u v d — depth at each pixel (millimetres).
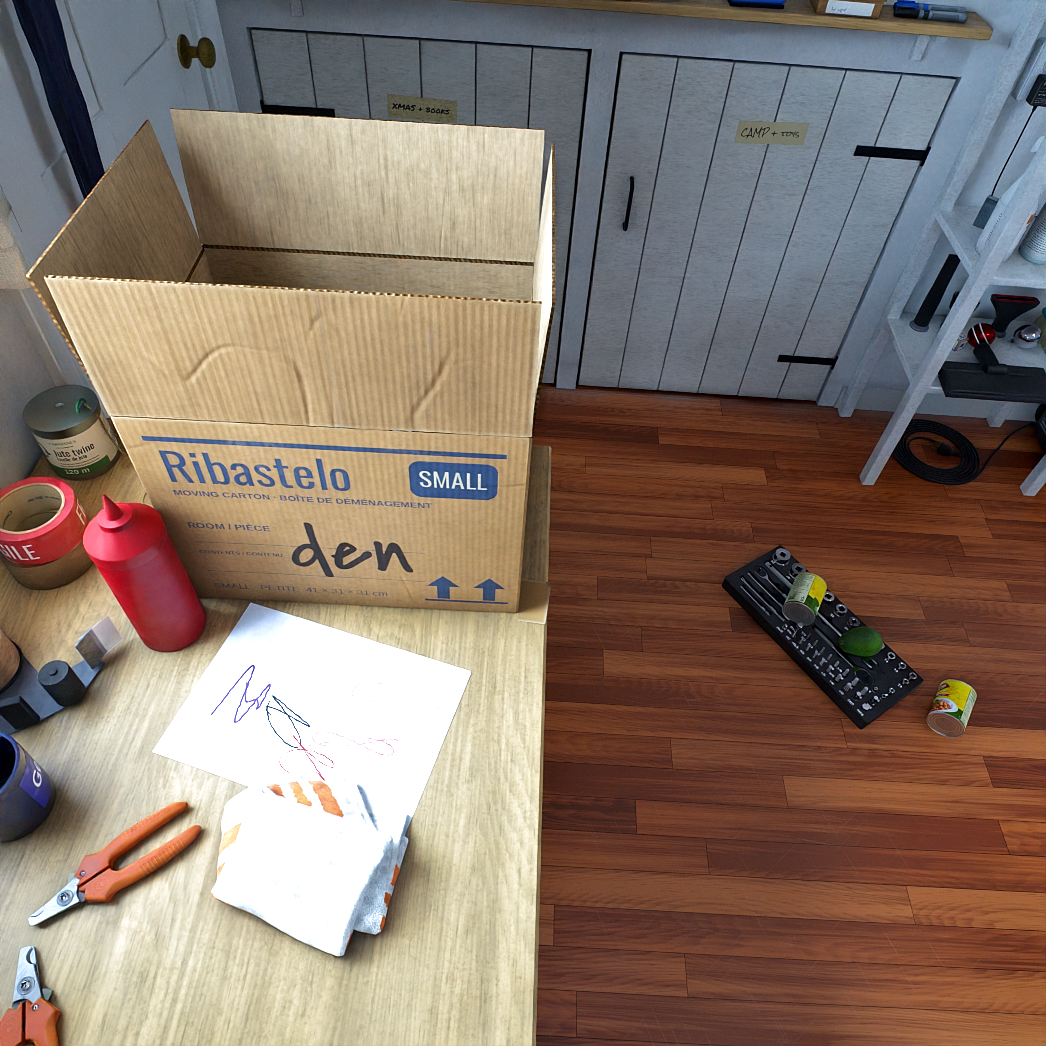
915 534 2099
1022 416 2407
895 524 2119
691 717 1725
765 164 1863
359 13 1652
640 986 1385
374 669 937
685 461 2235
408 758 868
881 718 1745
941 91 1720
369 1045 696
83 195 1185
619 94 1758
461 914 769
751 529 2083
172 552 858
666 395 2416
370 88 1771
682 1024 1351
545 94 1765
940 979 1413
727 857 1536
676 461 2234
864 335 2217
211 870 784
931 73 1690
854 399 2336
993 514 2160
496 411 734
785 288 2118
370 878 748
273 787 797
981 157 1822
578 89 1754
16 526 987
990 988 1407
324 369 701
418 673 936
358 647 955
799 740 1702
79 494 1090
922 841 1573
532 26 1657
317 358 691
